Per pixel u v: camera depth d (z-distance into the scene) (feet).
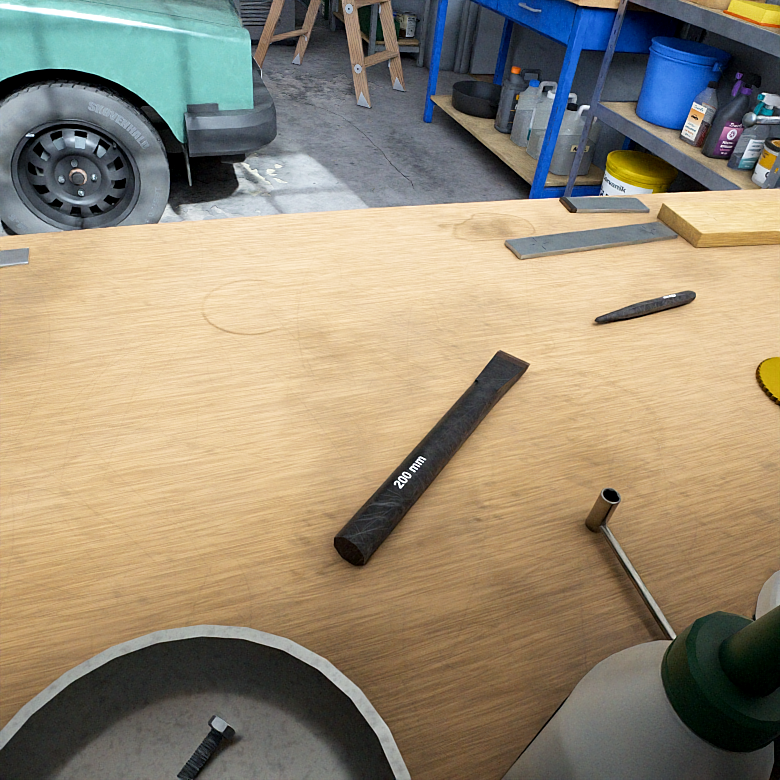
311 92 12.285
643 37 7.407
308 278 1.624
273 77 12.838
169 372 1.296
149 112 10.593
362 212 1.946
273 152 9.713
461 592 0.979
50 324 1.375
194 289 1.534
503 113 9.770
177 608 0.908
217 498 1.067
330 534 1.036
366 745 0.722
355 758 0.740
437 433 1.155
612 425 1.313
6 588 0.899
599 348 1.522
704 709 0.449
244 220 1.830
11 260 1.542
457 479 1.156
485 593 0.982
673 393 1.418
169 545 0.987
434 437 1.147
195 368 1.314
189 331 1.406
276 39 12.283
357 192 8.887
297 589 0.954
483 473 1.174
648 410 1.363
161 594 0.922
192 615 0.903
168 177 6.588
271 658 0.781
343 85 12.865
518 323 1.567
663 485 1.197
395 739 0.803
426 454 1.113
